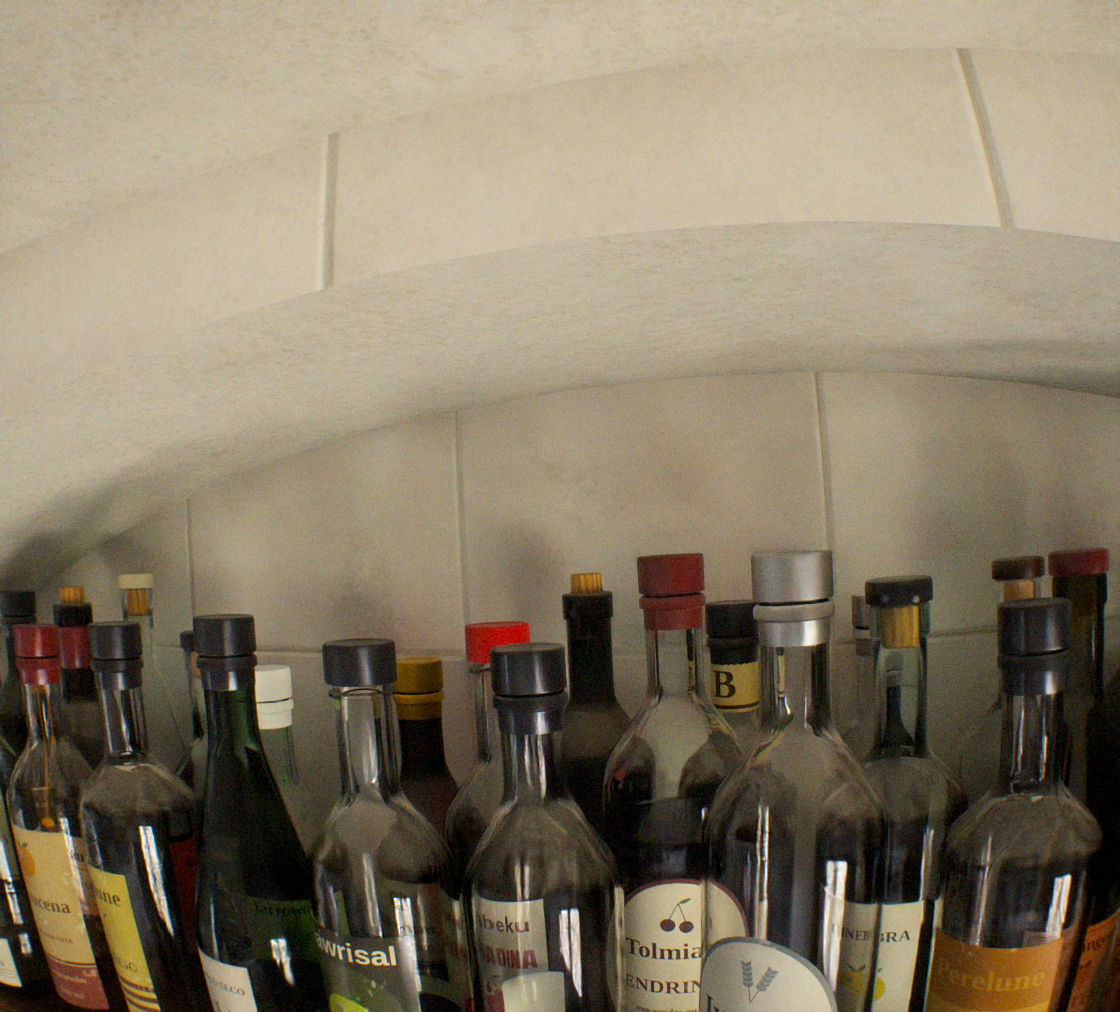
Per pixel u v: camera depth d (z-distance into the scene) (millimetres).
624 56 277
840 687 530
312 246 319
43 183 313
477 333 414
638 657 568
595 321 408
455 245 302
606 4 242
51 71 228
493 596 597
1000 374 491
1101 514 486
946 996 282
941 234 266
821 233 280
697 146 280
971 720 504
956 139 255
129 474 554
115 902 381
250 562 654
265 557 650
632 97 287
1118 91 237
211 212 336
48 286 365
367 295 333
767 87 274
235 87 271
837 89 267
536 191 295
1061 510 495
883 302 362
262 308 327
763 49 270
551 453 591
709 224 278
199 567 668
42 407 376
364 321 368
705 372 551
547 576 587
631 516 574
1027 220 248
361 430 619
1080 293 302
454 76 285
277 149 328
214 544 665
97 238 356
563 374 533
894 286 336
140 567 688
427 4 236
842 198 266
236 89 272
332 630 630
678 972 375
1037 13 222
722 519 558
